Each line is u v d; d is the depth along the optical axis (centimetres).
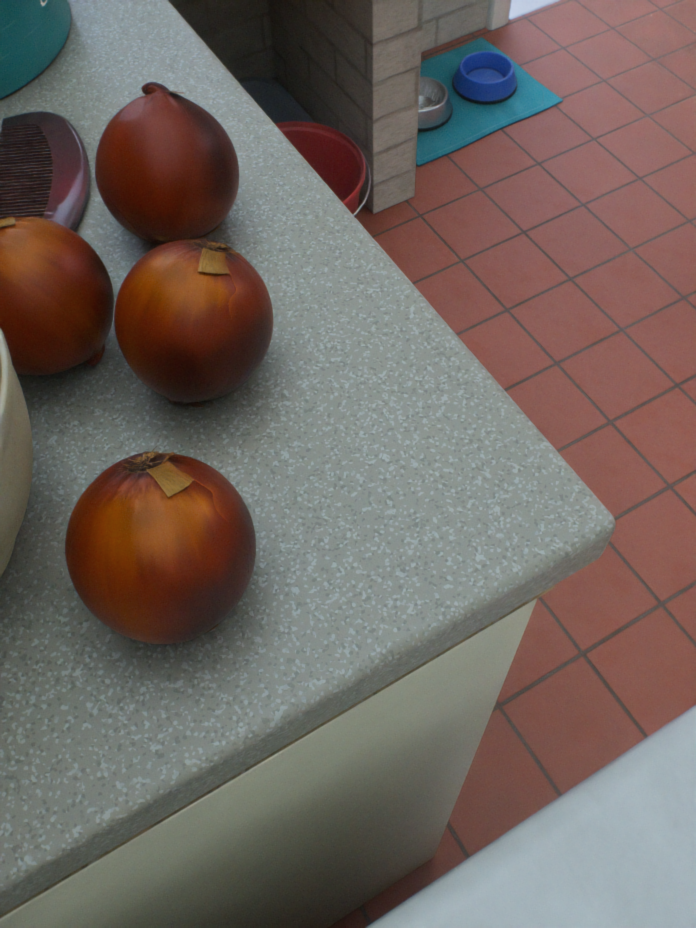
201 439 41.8
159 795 33.5
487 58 200.5
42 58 57.2
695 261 170.0
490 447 41.2
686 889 35.5
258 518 39.4
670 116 193.7
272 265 47.9
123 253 48.6
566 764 120.0
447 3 201.8
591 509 39.3
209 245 39.6
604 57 205.8
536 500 39.6
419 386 43.2
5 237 38.7
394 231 176.4
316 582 37.7
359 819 61.3
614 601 132.6
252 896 61.9
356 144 170.9
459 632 38.3
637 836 36.6
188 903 51.7
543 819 37.4
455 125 192.9
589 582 134.4
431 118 190.4
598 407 152.0
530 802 117.5
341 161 159.8
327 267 47.7
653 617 131.1
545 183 182.9
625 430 149.3
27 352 39.7
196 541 31.3
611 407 151.9
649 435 148.6
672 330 160.8
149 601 31.1
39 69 57.3
